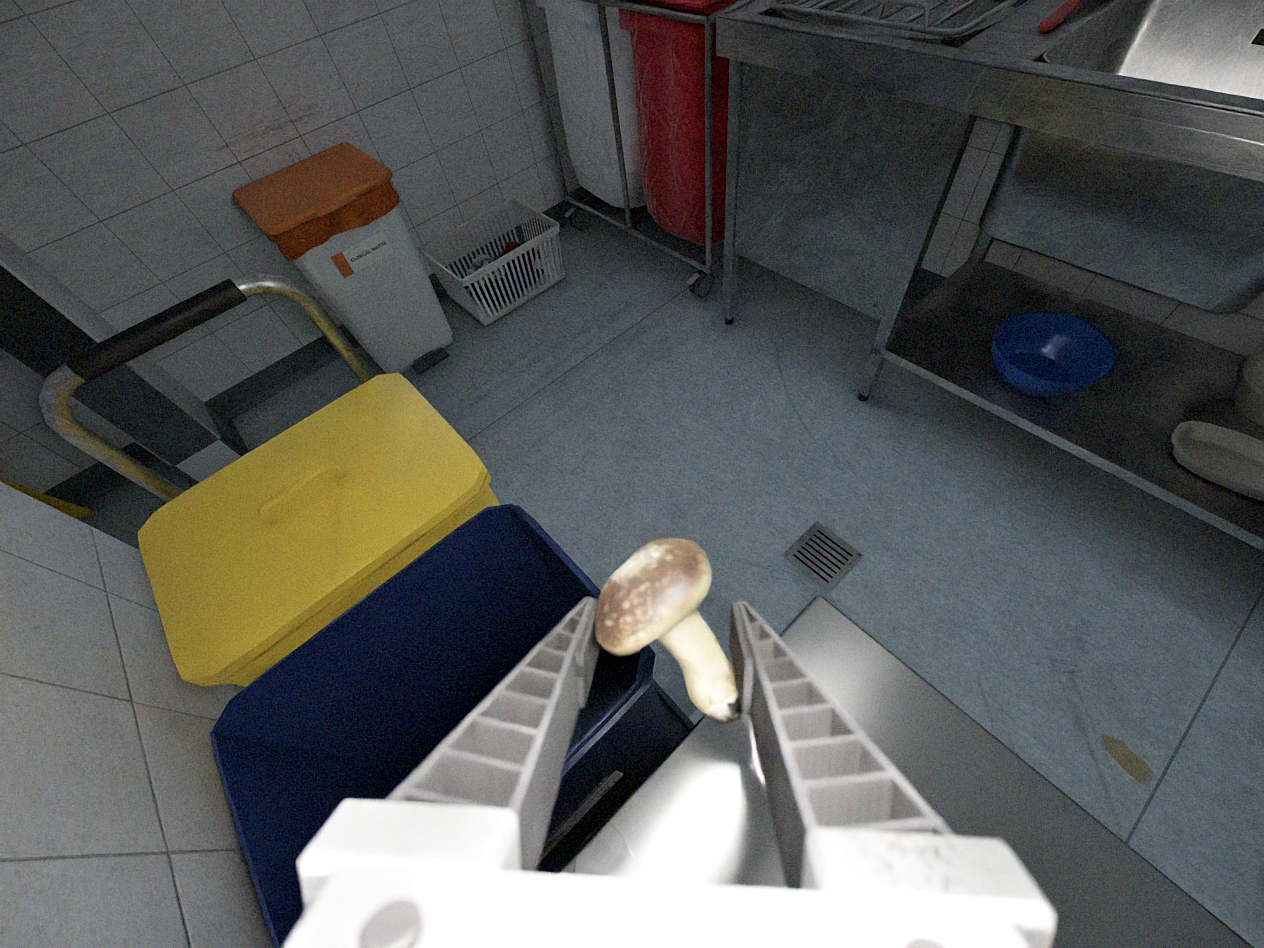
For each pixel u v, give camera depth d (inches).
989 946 2.04
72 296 57.58
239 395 76.59
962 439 59.84
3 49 46.78
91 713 22.57
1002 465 57.31
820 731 4.28
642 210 96.48
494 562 28.83
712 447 63.50
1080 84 32.29
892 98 41.82
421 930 2.07
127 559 32.57
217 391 74.33
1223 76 39.55
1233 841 37.66
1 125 49.04
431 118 72.67
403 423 29.52
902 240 48.39
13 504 27.32
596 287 84.73
